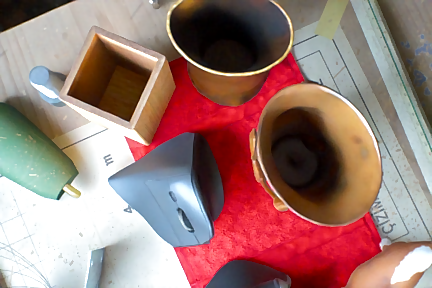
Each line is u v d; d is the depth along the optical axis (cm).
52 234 54.6
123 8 57.3
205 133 55.4
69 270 54.2
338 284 53.6
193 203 48.3
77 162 55.5
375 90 56.2
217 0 46.9
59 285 54.1
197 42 49.3
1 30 148.3
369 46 56.5
